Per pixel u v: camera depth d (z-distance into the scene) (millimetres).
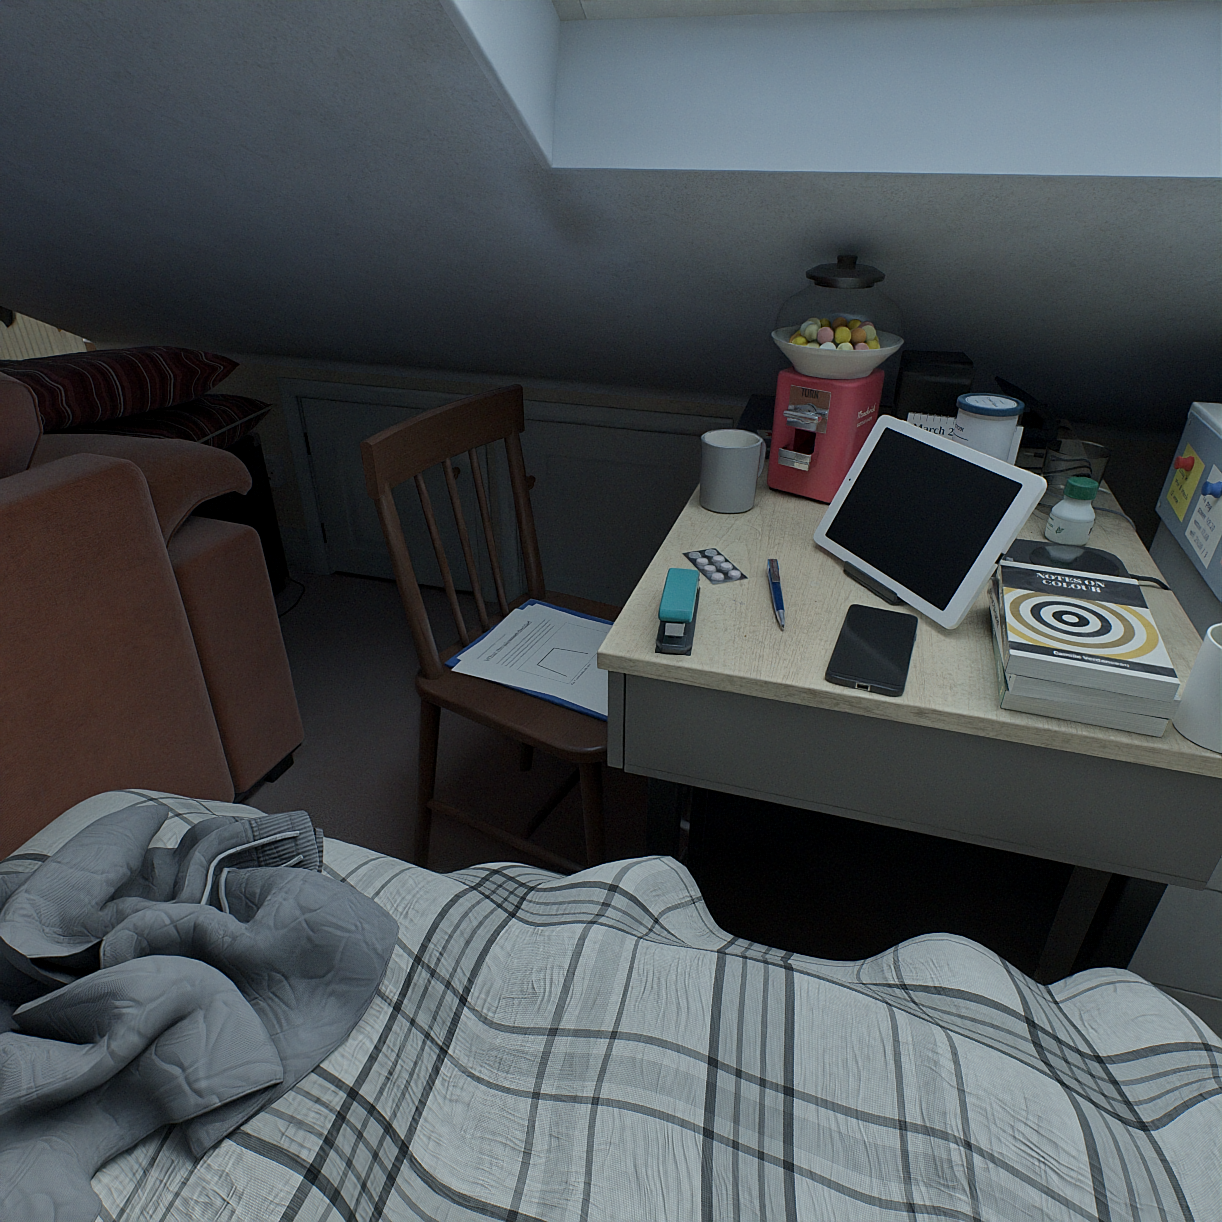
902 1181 510
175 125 1029
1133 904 808
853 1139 531
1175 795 712
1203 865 736
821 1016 596
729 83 918
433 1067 580
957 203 935
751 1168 522
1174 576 1048
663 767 868
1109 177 842
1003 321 1246
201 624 1408
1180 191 848
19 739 1121
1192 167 818
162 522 1323
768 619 872
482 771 1741
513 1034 592
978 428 1007
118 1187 510
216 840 679
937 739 754
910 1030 585
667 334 1542
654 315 1450
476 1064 581
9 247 1618
